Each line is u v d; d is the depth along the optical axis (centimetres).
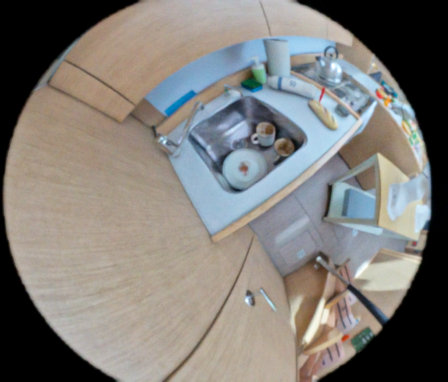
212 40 15.1
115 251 11.0
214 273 25.3
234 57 32.6
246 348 10.4
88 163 12.7
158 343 5.2
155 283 12.7
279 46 16.4
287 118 34.2
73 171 9.4
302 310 40.4
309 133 30.2
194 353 5.8
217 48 18.6
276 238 107.5
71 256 5.2
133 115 39.3
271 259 105.0
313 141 29.5
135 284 10.2
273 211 112.7
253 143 54.5
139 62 13.9
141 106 38.0
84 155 12.2
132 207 18.3
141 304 8.7
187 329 9.6
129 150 26.3
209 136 57.2
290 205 107.4
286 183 31.7
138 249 14.5
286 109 33.8
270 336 17.1
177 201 33.8
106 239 10.8
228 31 12.0
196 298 15.9
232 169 55.9
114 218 13.8
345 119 23.8
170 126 48.5
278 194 30.4
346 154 76.8
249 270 41.0
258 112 46.5
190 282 18.0
